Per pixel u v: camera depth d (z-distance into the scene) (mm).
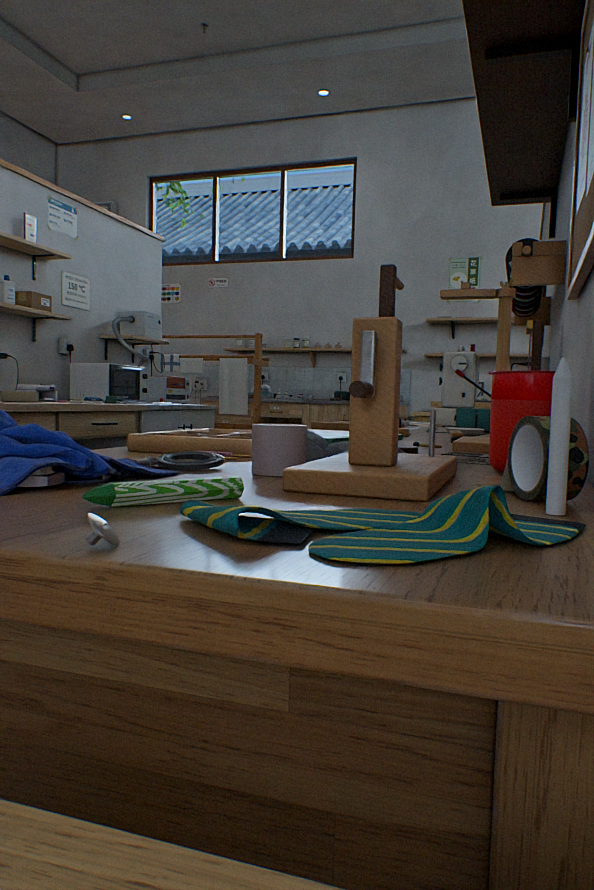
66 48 5791
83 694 358
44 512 421
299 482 543
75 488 535
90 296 4057
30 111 6747
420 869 304
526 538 350
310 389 6921
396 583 277
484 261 6318
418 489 513
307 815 320
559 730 266
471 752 294
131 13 5236
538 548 355
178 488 470
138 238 4525
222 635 283
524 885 273
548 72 1318
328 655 268
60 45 5745
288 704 320
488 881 295
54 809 368
